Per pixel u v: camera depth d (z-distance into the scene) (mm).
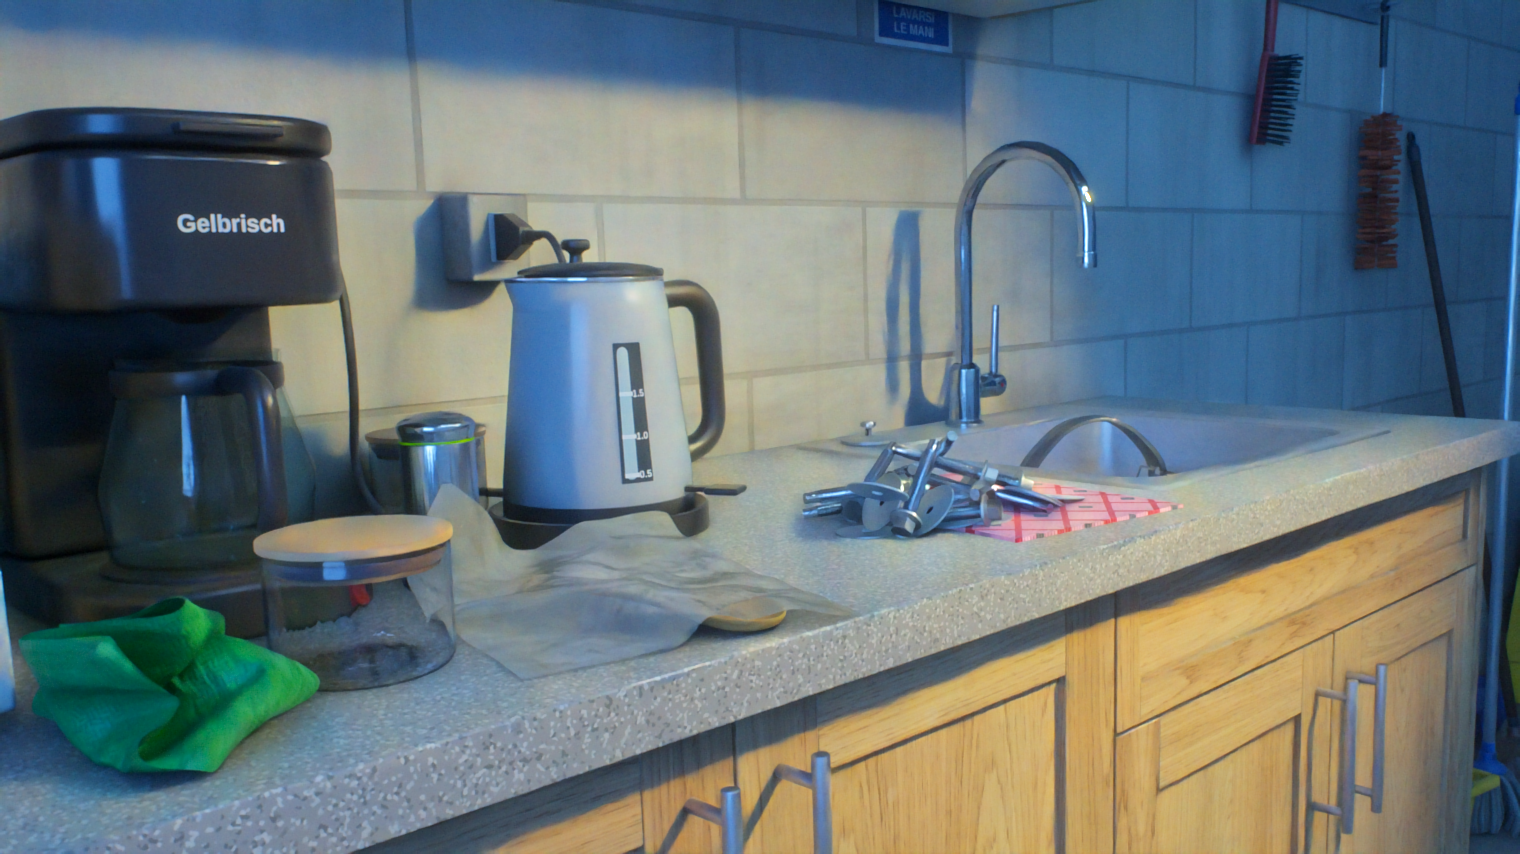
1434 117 2963
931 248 1798
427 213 1275
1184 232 2256
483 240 1263
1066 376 2049
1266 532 1230
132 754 586
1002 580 948
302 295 836
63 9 1042
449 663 765
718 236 1533
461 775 650
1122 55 2078
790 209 1609
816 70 1619
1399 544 1578
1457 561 1698
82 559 895
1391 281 2878
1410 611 1601
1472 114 3119
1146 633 1186
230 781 595
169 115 767
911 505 1083
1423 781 1704
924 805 984
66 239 762
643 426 1067
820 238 1649
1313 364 2647
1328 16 2558
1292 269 2547
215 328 956
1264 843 1393
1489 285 3298
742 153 1547
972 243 1859
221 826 569
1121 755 1160
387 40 1231
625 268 1061
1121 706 1152
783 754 863
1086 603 1099
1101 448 1884
